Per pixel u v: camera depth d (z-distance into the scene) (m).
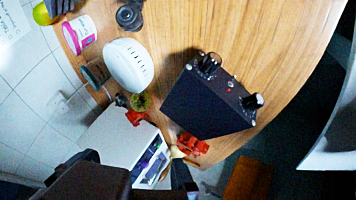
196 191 0.065
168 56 0.150
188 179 0.079
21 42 0.103
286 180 0.527
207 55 0.094
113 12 0.133
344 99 0.066
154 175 0.351
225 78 0.113
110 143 0.317
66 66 0.302
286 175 0.552
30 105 0.190
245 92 0.118
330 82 0.488
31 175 0.166
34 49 0.157
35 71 0.186
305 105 0.786
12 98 0.115
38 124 0.230
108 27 0.163
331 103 0.554
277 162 0.632
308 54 0.060
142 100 0.230
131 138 0.331
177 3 0.092
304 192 0.412
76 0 0.098
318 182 0.409
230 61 0.112
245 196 0.469
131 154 0.298
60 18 0.190
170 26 0.116
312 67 0.063
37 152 0.219
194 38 0.114
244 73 0.112
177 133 0.341
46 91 0.249
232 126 0.117
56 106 0.278
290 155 0.644
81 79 0.371
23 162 0.142
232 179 0.546
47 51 0.208
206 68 0.098
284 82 0.091
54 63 0.251
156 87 0.220
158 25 0.121
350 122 0.064
